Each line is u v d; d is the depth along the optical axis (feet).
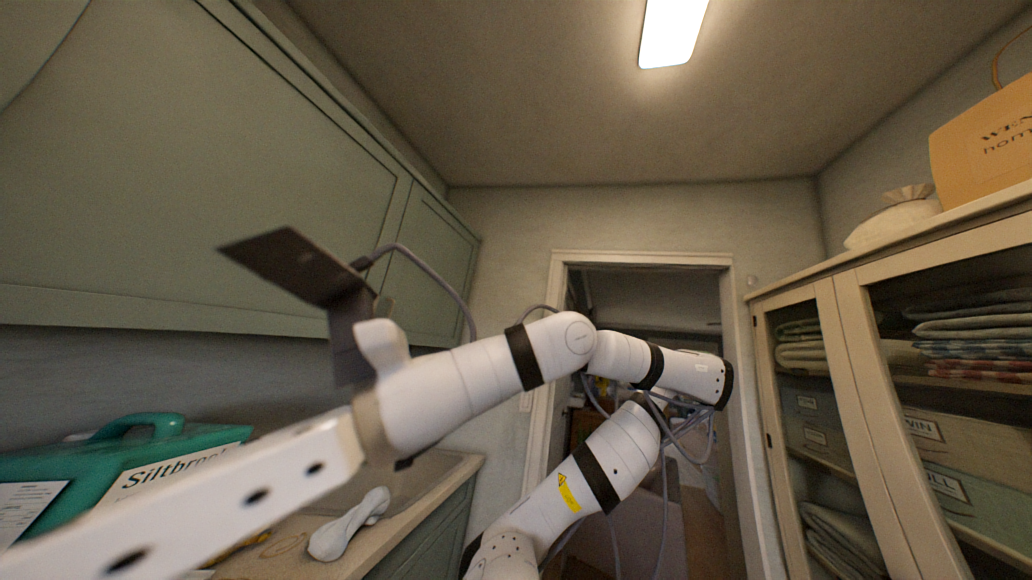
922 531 1.870
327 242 2.250
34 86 1.384
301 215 2.082
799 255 3.924
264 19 1.933
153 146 1.568
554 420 5.275
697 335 20.948
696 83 3.017
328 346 3.201
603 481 0.973
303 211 2.093
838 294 2.370
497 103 3.435
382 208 2.734
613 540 1.118
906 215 2.254
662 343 21.195
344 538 2.069
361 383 0.543
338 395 3.364
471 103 3.479
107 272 1.469
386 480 3.448
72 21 1.450
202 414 2.409
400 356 0.559
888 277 2.028
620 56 2.822
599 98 3.242
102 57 1.498
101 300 1.450
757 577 3.178
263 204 1.894
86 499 1.654
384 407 0.509
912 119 3.154
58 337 1.950
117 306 1.479
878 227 2.314
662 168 4.249
